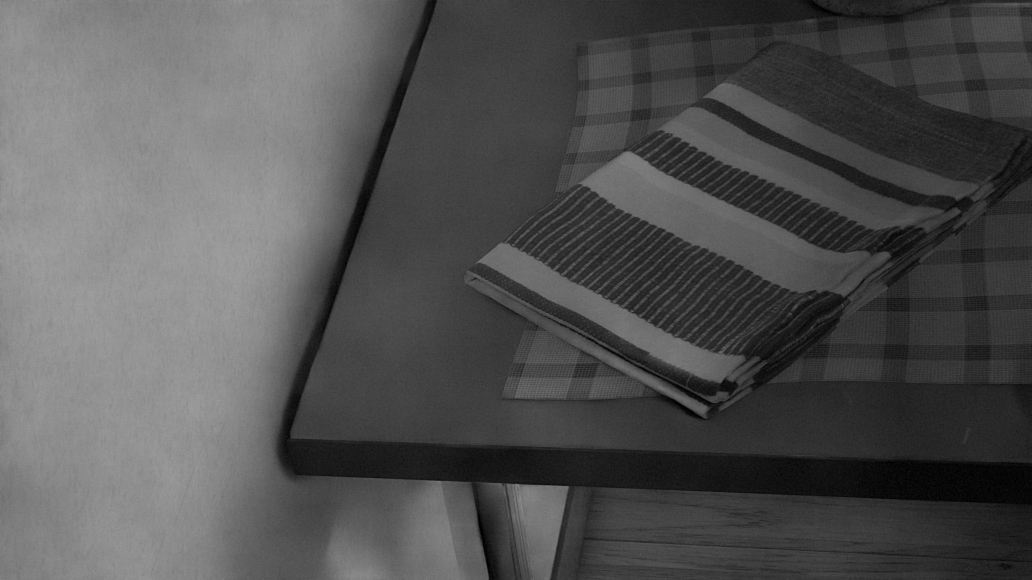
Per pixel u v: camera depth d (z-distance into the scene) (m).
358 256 0.996
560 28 1.104
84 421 0.707
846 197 0.925
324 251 0.987
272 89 0.897
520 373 0.902
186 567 0.814
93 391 0.714
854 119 0.961
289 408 0.941
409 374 0.922
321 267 0.983
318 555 0.998
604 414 0.872
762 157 0.960
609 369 0.890
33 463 0.667
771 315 0.866
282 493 0.936
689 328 0.878
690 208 0.944
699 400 0.852
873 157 0.941
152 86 0.757
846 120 0.962
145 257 0.757
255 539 0.899
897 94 0.956
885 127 0.950
